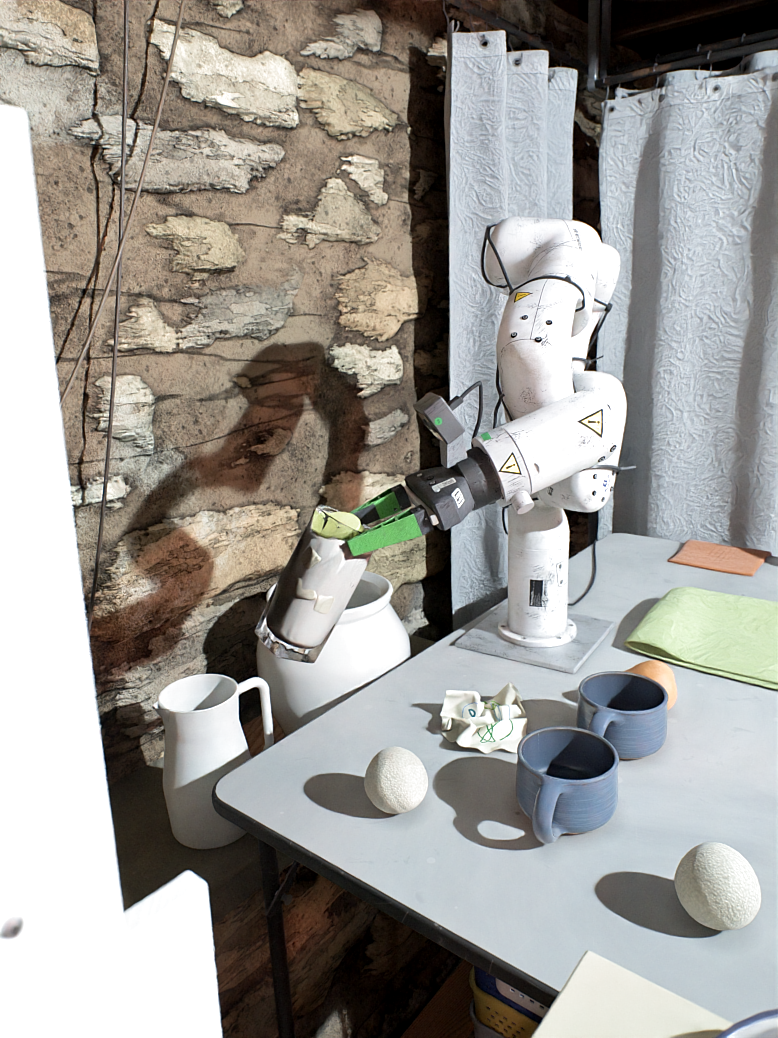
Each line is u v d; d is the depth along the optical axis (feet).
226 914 3.141
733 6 6.438
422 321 5.360
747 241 5.392
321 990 3.727
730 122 5.262
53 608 0.693
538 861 2.349
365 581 4.161
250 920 3.277
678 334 5.758
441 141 5.290
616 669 3.572
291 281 4.286
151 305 3.591
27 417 0.650
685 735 2.998
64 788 0.727
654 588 4.567
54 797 0.719
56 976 0.746
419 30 4.890
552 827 2.424
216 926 3.153
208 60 3.625
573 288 2.575
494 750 2.958
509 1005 3.949
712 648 3.648
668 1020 1.089
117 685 3.768
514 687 3.295
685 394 5.868
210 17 3.645
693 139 5.396
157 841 3.384
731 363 5.640
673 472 6.026
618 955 1.989
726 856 2.022
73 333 3.326
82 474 3.464
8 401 0.635
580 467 2.383
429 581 5.936
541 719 3.166
